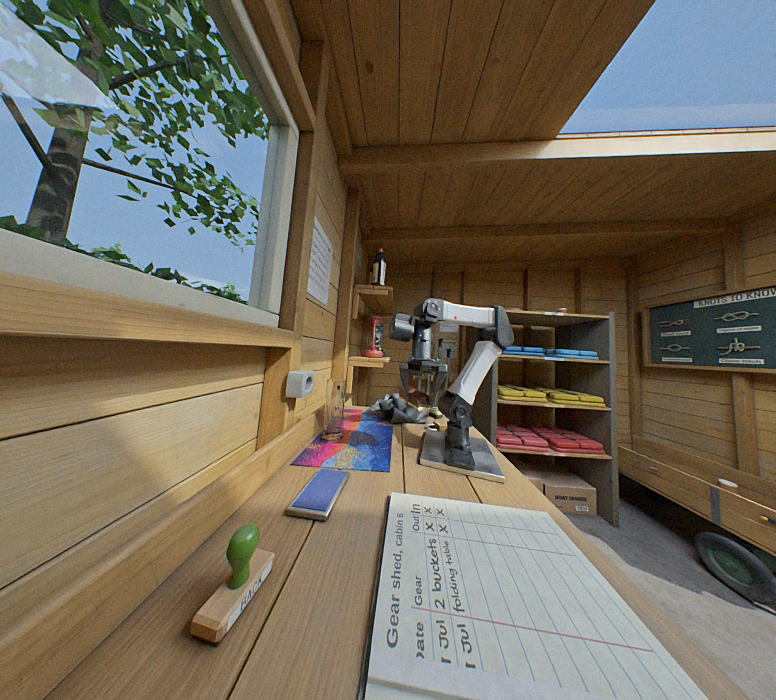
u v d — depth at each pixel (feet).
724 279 4.720
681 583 3.232
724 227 4.602
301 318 1.650
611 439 4.430
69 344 0.619
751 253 4.375
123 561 0.560
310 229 1.710
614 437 4.422
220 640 0.542
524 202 3.974
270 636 0.562
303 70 1.734
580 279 6.427
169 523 0.672
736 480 4.065
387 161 2.791
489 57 1.993
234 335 0.989
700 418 4.956
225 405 1.205
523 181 3.476
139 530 0.822
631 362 6.315
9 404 0.528
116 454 0.741
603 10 1.733
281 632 0.571
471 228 4.670
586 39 1.893
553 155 2.770
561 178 3.435
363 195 3.690
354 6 1.680
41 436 0.580
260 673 0.497
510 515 1.006
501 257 6.311
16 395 0.537
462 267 6.572
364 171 2.896
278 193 1.491
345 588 0.685
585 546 0.901
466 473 1.385
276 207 1.482
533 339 6.507
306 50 1.749
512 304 6.608
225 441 1.221
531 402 4.536
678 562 3.582
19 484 0.550
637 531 4.204
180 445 0.963
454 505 1.050
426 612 0.604
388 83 2.165
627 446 5.879
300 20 1.659
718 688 0.520
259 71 1.246
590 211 4.288
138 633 0.551
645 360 5.842
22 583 0.563
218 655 0.522
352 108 2.377
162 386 0.872
